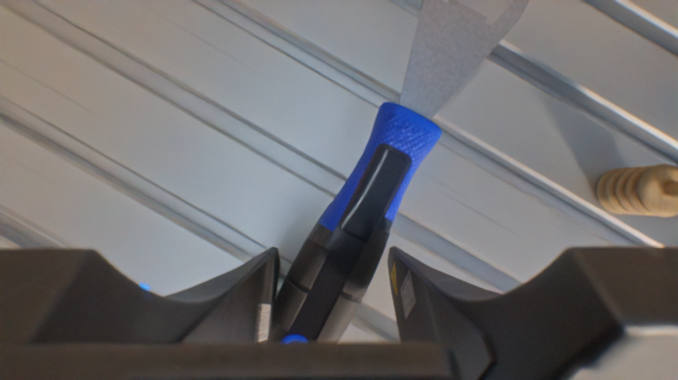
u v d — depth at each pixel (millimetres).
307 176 175
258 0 163
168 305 60
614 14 174
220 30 162
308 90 163
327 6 163
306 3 163
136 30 162
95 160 173
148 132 161
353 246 139
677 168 140
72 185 161
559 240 165
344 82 175
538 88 165
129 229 161
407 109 140
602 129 165
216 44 162
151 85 173
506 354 59
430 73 151
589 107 175
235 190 162
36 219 160
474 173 164
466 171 164
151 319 55
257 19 169
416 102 150
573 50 165
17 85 160
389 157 141
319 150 163
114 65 173
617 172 157
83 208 161
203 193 162
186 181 162
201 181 162
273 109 163
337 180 175
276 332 140
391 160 141
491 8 165
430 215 164
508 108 165
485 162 176
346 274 139
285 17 163
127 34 161
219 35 162
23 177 160
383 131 142
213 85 162
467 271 176
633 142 178
